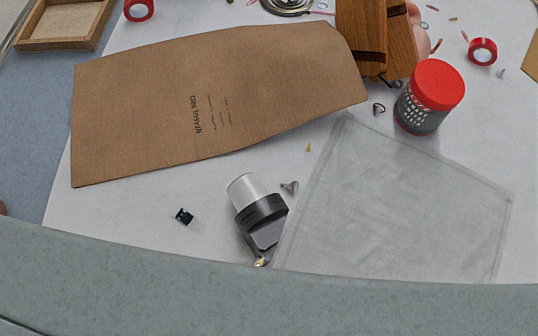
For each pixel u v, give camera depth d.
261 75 0.499
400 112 0.502
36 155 0.518
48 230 0.187
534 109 0.545
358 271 0.439
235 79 0.525
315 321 0.172
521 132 0.525
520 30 0.624
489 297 0.176
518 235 0.458
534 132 0.527
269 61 0.497
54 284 0.174
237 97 0.514
